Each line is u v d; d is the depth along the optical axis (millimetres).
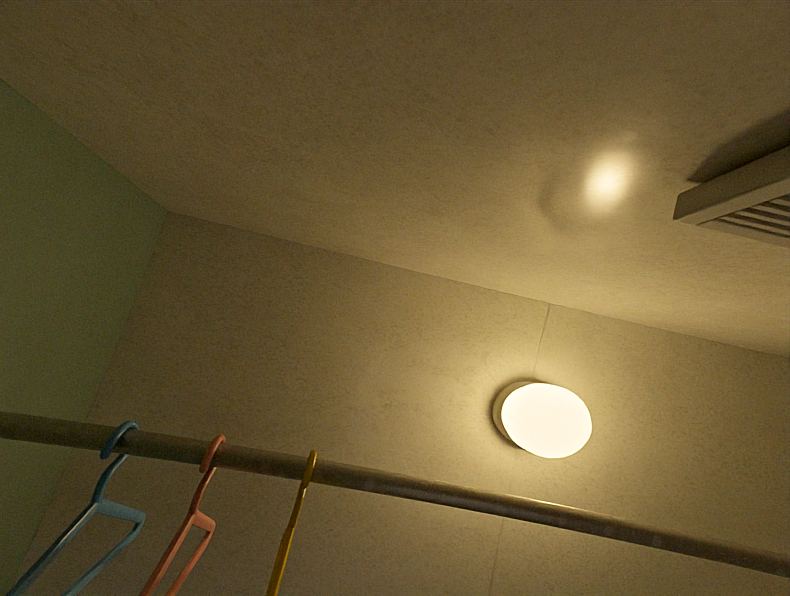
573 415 740
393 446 844
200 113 410
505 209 476
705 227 359
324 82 319
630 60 245
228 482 793
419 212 541
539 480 882
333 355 844
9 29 353
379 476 420
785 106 260
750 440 960
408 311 876
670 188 368
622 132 307
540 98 288
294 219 693
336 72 305
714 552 460
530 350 908
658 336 955
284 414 819
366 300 865
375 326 863
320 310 849
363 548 817
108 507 412
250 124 408
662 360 950
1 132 452
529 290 845
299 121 382
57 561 745
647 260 547
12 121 460
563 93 279
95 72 383
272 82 334
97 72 382
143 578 760
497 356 895
